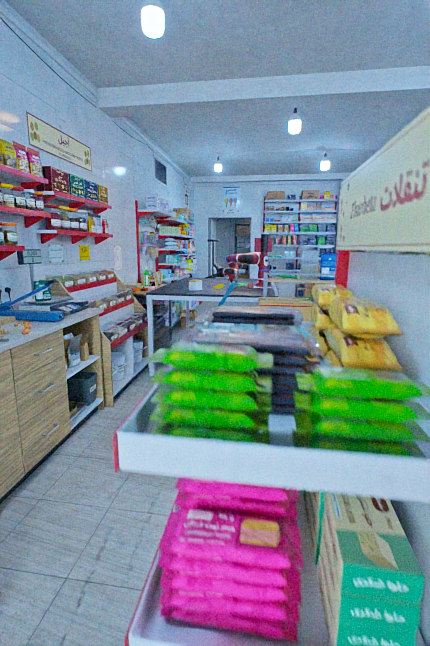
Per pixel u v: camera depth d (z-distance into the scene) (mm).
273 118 4559
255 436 332
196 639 365
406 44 2892
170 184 6637
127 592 1391
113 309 3370
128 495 1932
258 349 377
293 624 369
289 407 388
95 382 2851
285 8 2464
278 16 2549
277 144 5705
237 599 364
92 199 3364
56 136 3030
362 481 269
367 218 495
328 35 2774
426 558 346
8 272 2527
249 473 283
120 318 3549
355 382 294
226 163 7009
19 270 2640
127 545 1609
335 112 4348
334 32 2735
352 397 305
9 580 1437
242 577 352
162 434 338
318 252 8298
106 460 2248
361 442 306
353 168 7395
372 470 266
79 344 2620
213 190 8684
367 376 301
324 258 2484
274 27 2677
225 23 2632
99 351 2839
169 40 2851
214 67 3275
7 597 1367
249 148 5942
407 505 394
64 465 2195
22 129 2619
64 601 1354
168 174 6481
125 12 2514
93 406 2771
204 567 358
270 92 3469
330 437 313
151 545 1610
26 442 1951
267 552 345
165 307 5791
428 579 340
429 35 2768
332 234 8459
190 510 400
